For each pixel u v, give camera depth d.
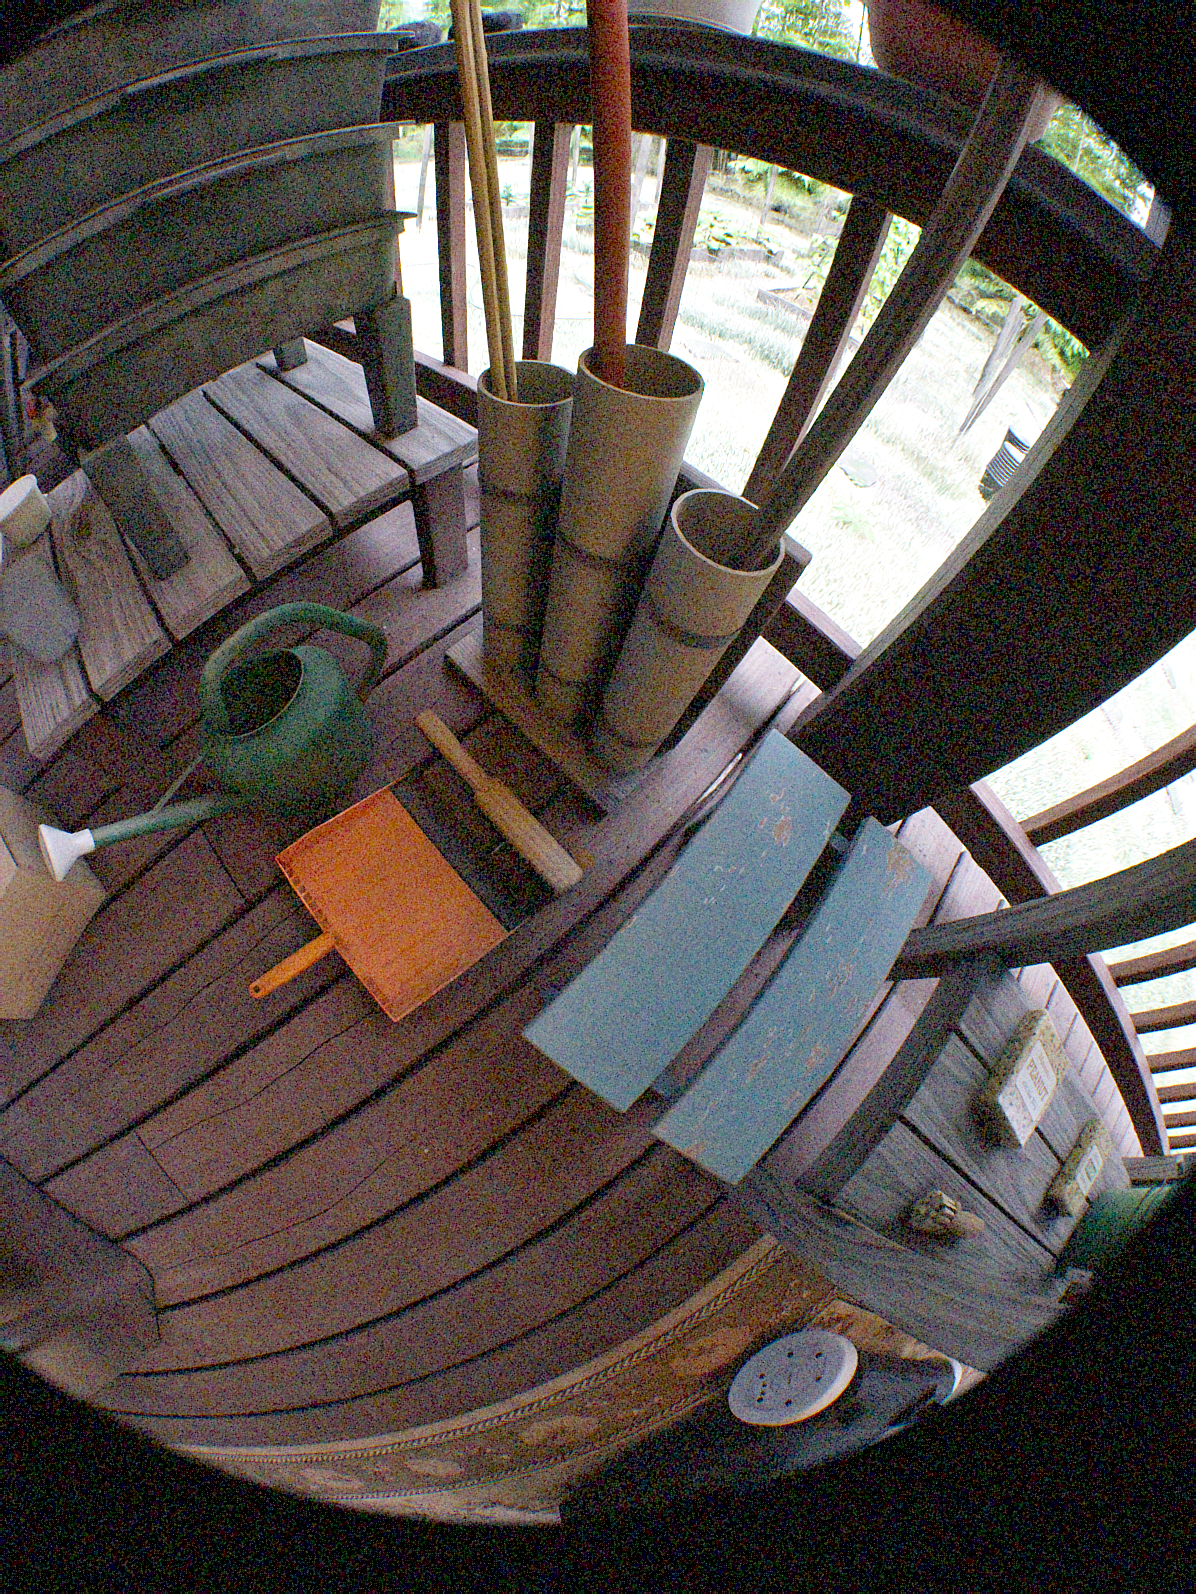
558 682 0.620
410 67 0.261
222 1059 0.508
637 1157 0.486
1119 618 0.200
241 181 0.231
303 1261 0.372
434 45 0.221
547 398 0.438
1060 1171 0.160
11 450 0.650
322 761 0.579
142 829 0.485
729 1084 0.329
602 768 0.681
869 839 0.423
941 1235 0.180
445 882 0.629
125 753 0.550
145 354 0.306
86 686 0.445
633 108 0.268
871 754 0.530
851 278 0.310
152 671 0.556
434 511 0.689
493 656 0.727
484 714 0.743
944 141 0.096
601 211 0.214
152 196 0.178
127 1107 0.444
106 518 0.555
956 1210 0.173
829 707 0.558
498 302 0.344
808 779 0.450
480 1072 0.527
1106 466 0.157
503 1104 0.508
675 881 0.409
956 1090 0.266
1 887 0.401
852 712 0.522
